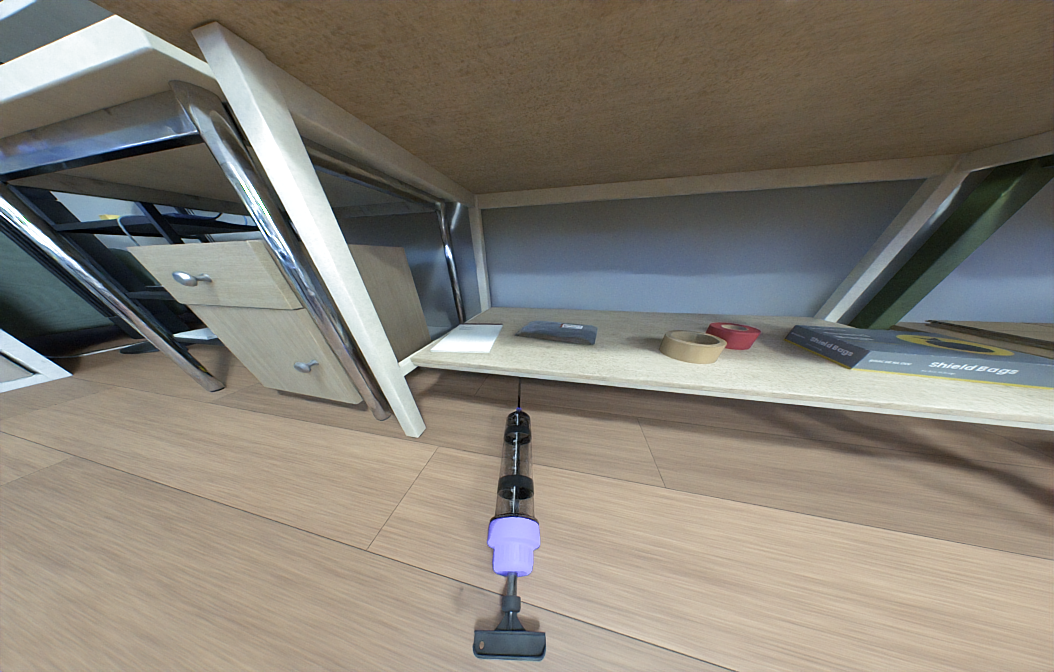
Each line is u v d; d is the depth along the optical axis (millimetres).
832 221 559
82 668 216
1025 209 484
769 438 472
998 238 515
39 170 349
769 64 218
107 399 648
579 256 732
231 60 181
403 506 353
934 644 221
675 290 727
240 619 244
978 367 304
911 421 512
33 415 584
